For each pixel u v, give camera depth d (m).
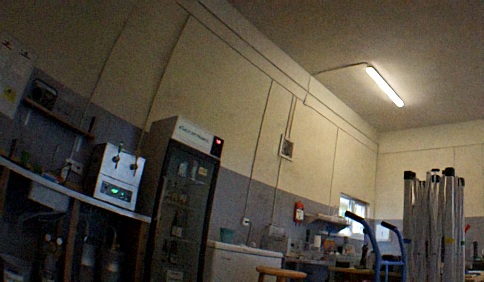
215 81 3.462
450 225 1.782
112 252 1.583
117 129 2.183
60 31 1.627
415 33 4.382
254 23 4.149
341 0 3.819
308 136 5.093
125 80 2.316
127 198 1.878
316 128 5.330
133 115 2.374
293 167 4.625
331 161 5.593
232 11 3.805
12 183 1.075
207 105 3.309
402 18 4.115
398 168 6.979
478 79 5.397
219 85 3.517
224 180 3.380
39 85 1.353
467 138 6.730
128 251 1.865
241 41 3.937
